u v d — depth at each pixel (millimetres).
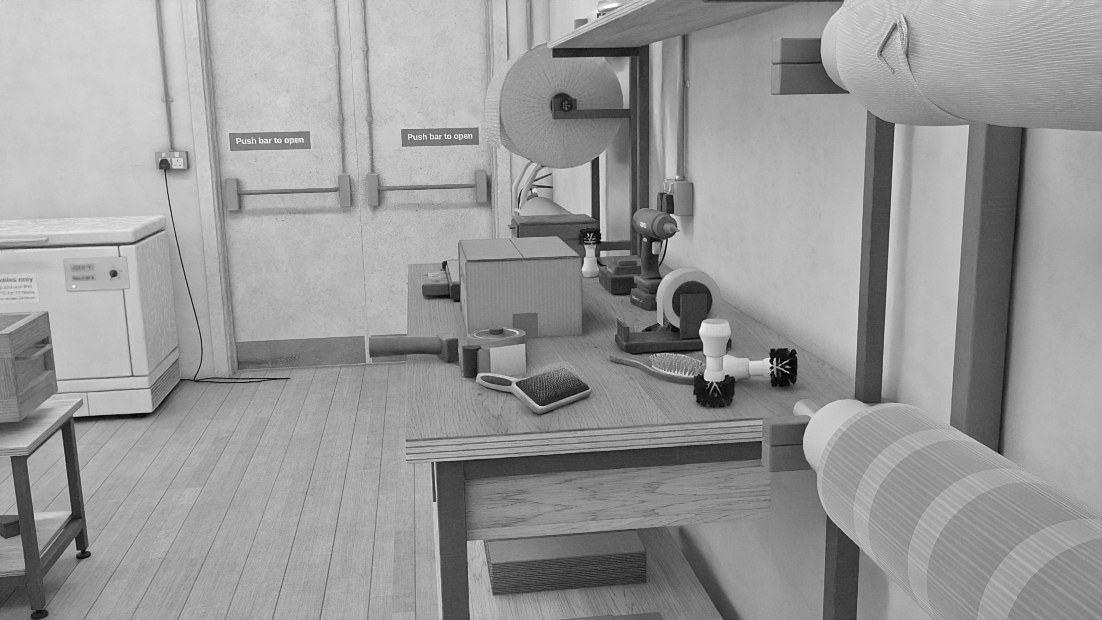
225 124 5037
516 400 1541
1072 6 626
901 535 885
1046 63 667
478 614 2330
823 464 1054
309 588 2877
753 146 2119
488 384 1593
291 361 5318
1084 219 1081
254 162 5092
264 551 3125
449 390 1604
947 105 841
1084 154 1076
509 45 5054
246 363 5288
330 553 3102
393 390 4891
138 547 3172
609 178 3696
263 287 5222
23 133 4829
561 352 1837
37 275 4318
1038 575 722
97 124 4866
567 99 2950
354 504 3484
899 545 888
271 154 5095
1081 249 1088
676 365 1613
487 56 5143
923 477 897
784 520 2039
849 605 1550
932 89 833
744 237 2205
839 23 969
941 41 786
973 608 771
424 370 1729
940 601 821
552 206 3308
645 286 2198
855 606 1552
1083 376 1095
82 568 3033
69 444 3029
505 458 1427
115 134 4886
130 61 4829
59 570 3023
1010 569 747
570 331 1963
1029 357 1190
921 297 1440
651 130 3014
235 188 5047
